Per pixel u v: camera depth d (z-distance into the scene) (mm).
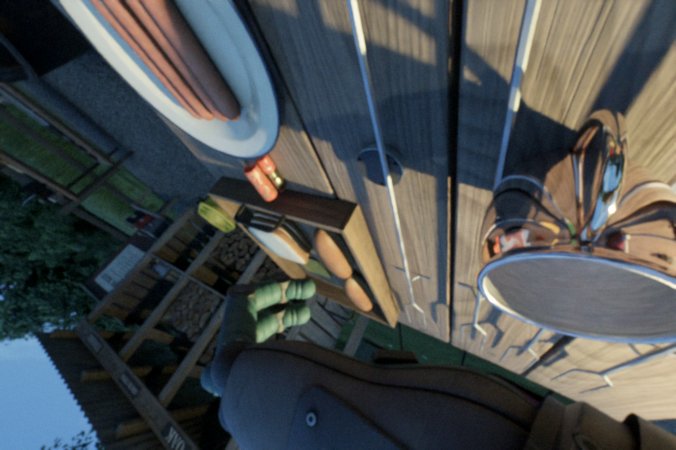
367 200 341
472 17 148
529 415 59
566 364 448
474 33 153
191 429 2218
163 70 283
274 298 141
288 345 84
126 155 3360
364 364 78
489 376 66
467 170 230
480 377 65
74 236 31548
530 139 185
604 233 122
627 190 132
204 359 2213
